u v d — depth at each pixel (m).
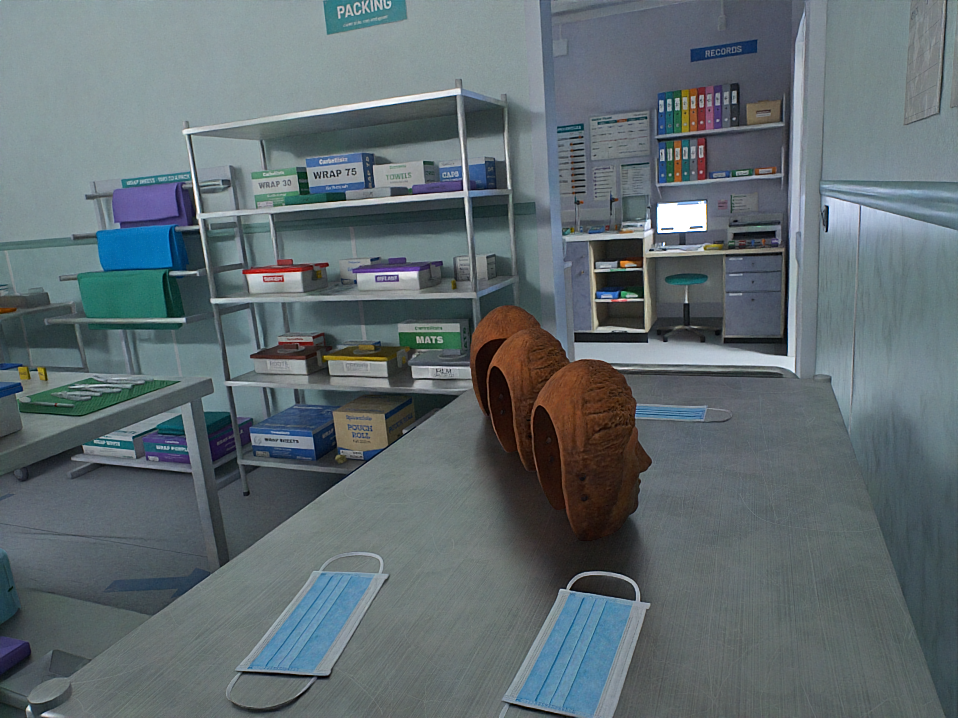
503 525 0.645
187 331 3.697
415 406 3.262
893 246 1.089
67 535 2.867
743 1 5.248
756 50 5.287
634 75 5.662
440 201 2.968
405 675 0.449
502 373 0.818
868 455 1.305
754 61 5.314
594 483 0.573
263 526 2.807
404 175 2.828
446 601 0.529
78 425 1.306
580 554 0.582
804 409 0.900
